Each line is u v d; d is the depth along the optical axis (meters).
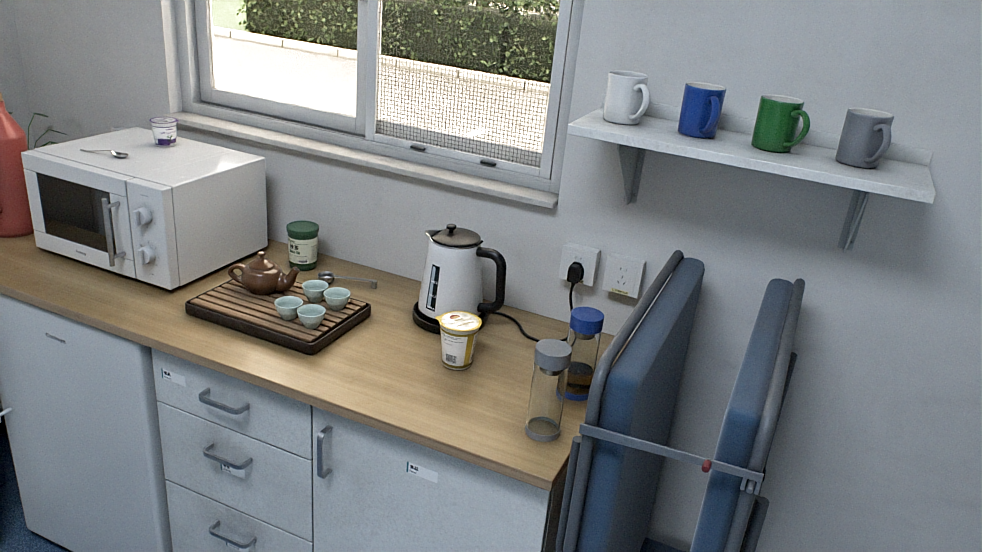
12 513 2.327
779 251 1.664
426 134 2.038
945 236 1.524
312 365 1.637
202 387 1.717
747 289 1.722
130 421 1.835
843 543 1.840
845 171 1.385
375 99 1.998
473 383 1.632
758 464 1.114
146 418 1.815
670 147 1.459
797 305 1.446
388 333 1.794
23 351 1.916
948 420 1.643
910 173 1.417
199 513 1.885
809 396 1.749
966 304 1.551
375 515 1.632
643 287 1.821
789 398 1.770
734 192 1.660
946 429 1.651
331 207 2.114
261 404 1.657
